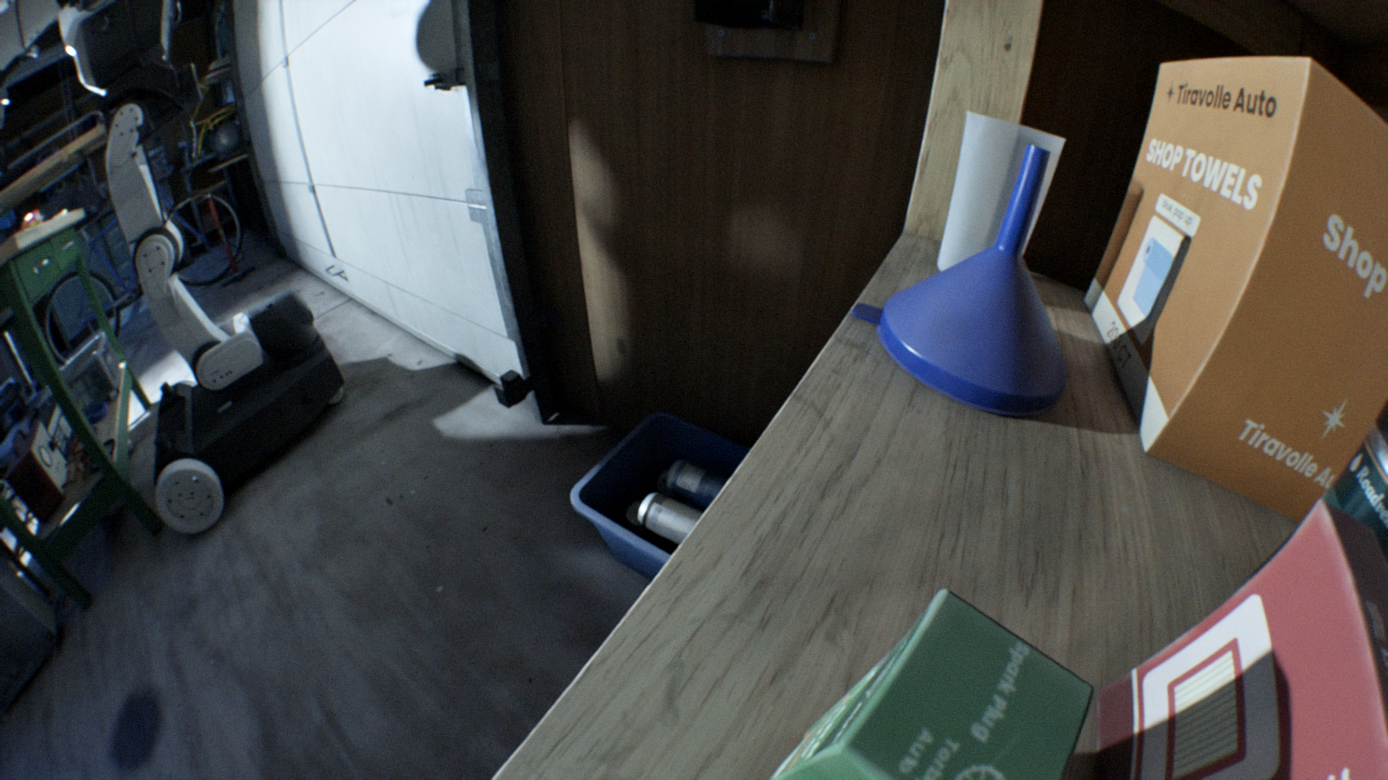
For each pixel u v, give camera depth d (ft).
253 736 1.423
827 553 0.505
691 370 2.794
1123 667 0.359
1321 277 0.297
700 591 0.465
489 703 1.971
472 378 4.103
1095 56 0.967
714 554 0.502
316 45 2.800
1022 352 0.685
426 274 3.689
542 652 2.235
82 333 4.840
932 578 0.476
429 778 1.599
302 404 3.200
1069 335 0.959
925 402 0.727
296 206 5.195
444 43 2.101
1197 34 0.682
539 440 3.515
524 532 2.845
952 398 0.727
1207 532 0.488
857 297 1.977
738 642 0.421
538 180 2.576
